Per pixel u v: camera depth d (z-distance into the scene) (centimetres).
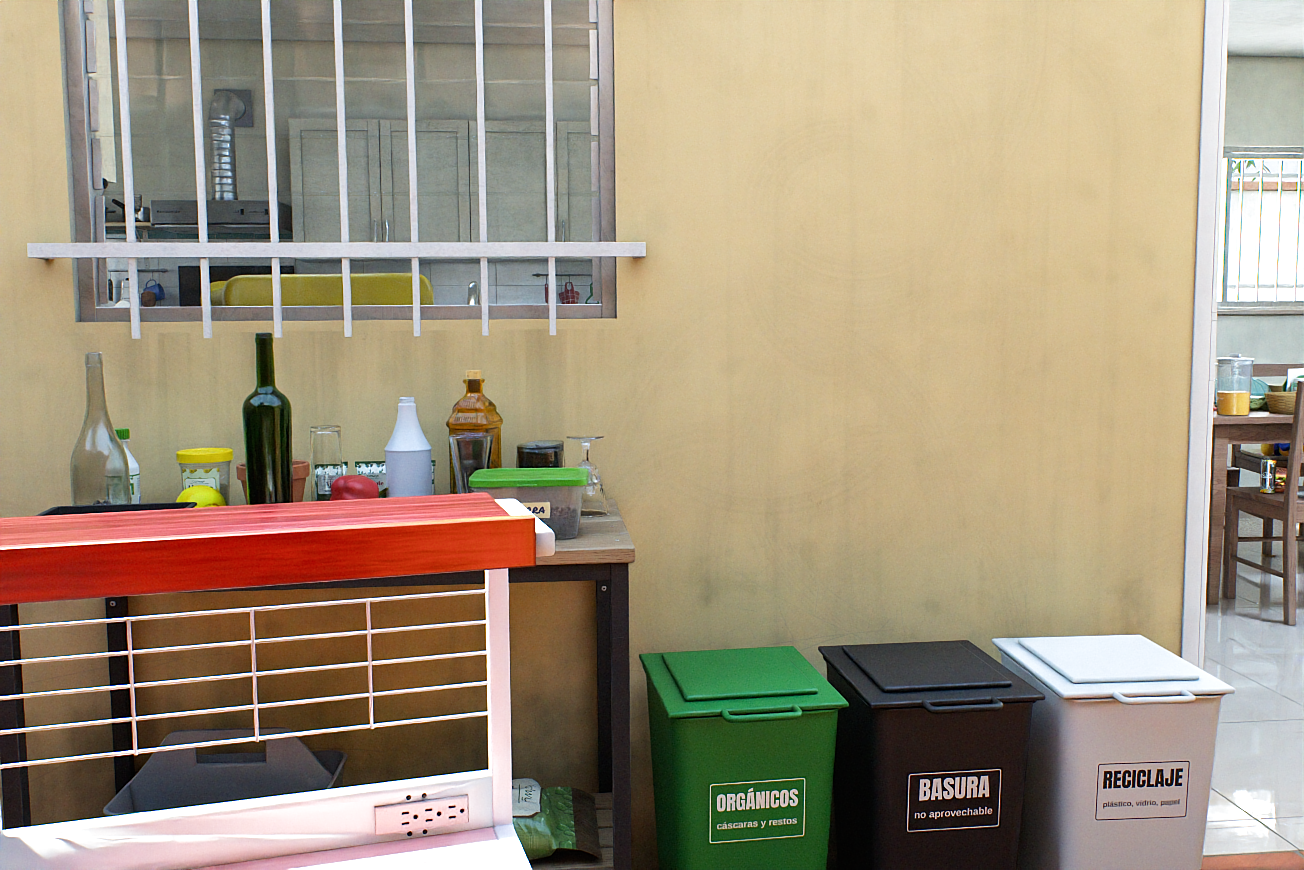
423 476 209.3
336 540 72.7
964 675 206.0
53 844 86.6
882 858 200.6
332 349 221.5
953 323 233.6
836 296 230.6
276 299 213.3
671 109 223.8
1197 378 239.5
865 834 206.2
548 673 231.8
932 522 237.2
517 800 204.1
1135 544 242.2
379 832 93.6
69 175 214.6
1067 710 201.2
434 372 223.9
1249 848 253.5
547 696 232.2
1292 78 672.8
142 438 219.4
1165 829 204.7
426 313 225.1
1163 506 242.0
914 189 230.2
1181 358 239.4
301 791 206.2
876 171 229.1
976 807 200.4
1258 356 686.8
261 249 211.8
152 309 219.8
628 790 185.0
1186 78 233.9
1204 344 239.0
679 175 225.2
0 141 211.8
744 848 197.0
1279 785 287.1
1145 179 235.0
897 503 236.0
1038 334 235.7
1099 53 231.5
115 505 190.6
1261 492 455.8
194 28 207.4
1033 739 215.8
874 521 235.9
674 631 233.7
